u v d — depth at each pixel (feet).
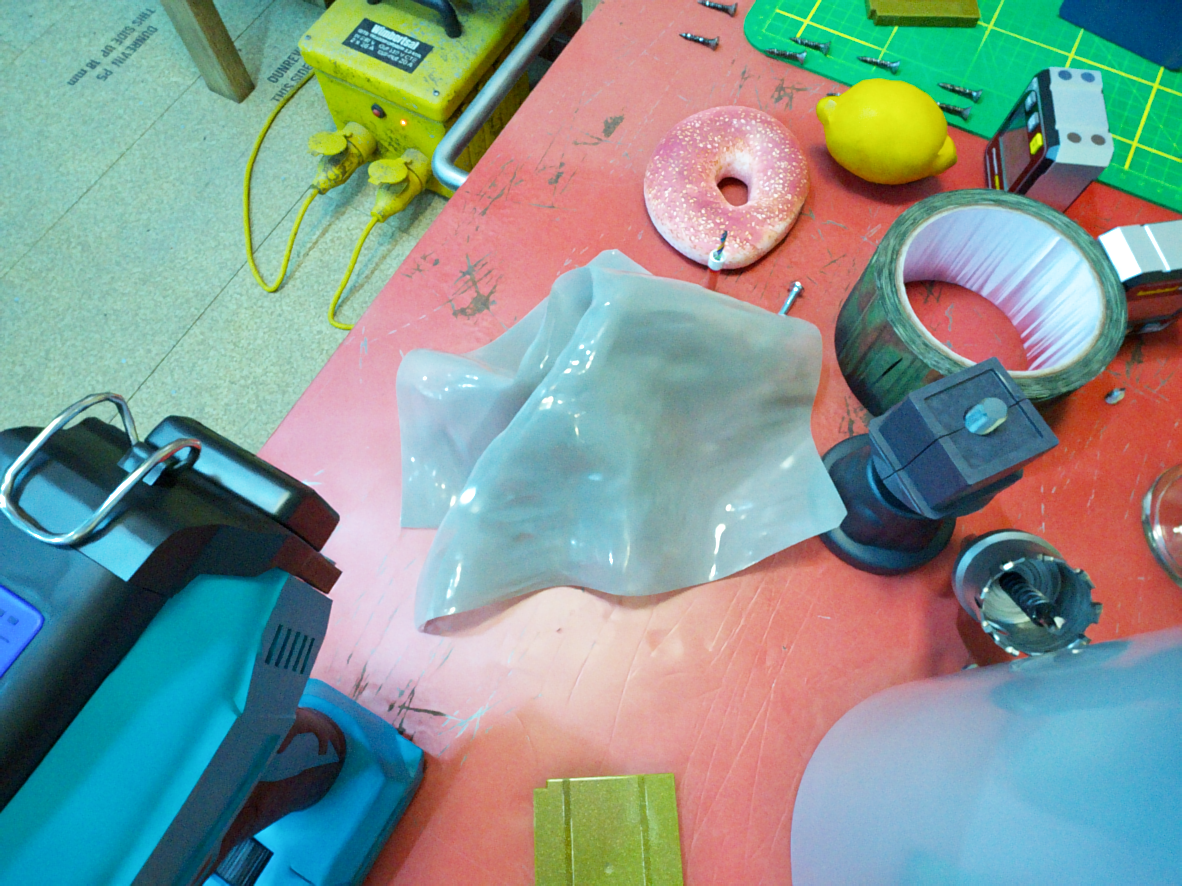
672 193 1.264
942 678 0.866
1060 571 0.915
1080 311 1.101
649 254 1.311
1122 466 1.165
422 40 3.469
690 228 1.253
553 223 1.335
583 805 0.969
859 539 1.077
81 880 0.384
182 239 3.951
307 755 0.772
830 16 1.507
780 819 0.986
